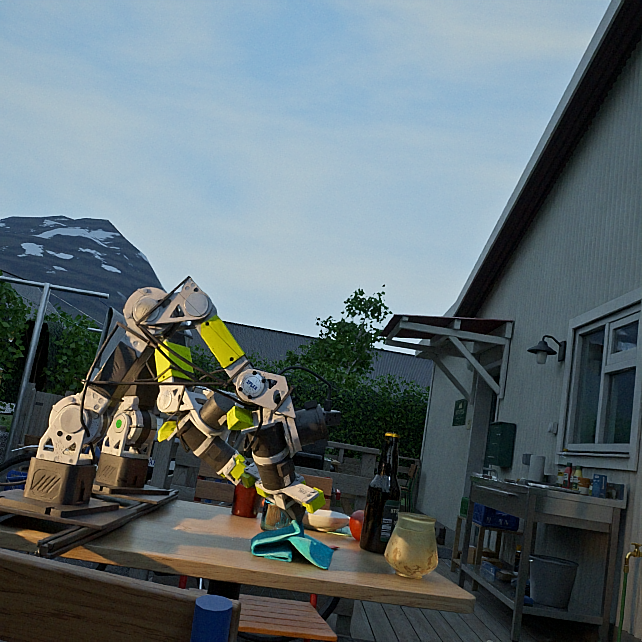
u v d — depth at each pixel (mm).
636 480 3820
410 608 4224
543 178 6343
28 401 6710
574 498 3827
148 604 399
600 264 4901
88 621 404
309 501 996
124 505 1332
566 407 5070
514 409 6383
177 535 1092
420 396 12219
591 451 4598
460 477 8102
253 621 1700
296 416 1021
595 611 3887
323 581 935
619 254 4598
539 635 4021
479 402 7912
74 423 989
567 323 5369
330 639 1681
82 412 985
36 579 409
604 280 4794
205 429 1240
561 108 5427
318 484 2125
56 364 8352
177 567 908
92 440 1006
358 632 3456
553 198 6272
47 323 8138
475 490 5025
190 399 1260
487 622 4160
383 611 4021
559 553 4750
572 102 5480
